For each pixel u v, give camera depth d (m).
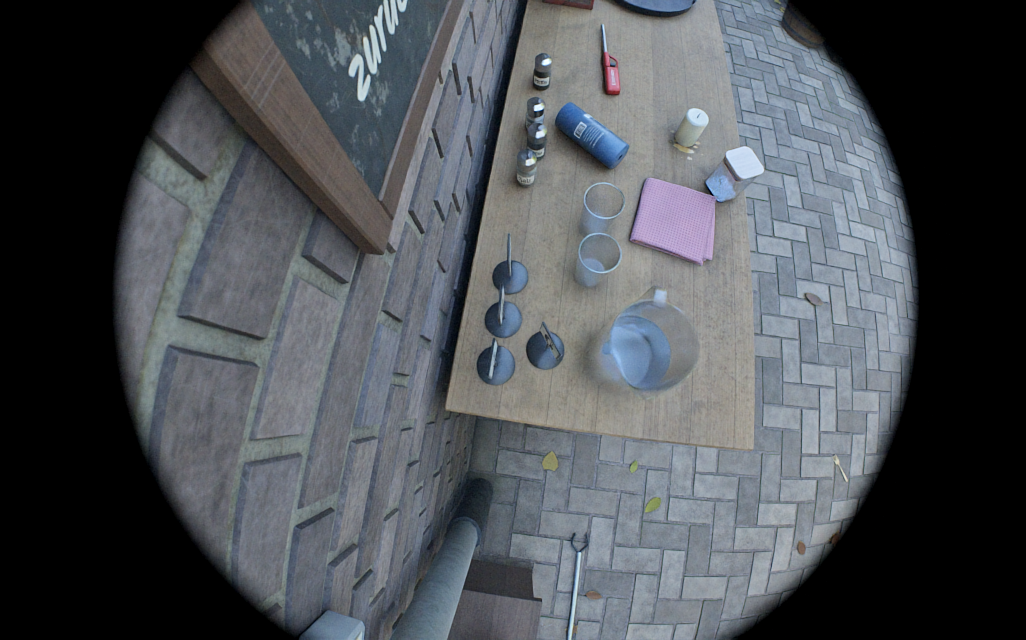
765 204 1.735
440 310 0.642
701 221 0.693
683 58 0.841
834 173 1.805
